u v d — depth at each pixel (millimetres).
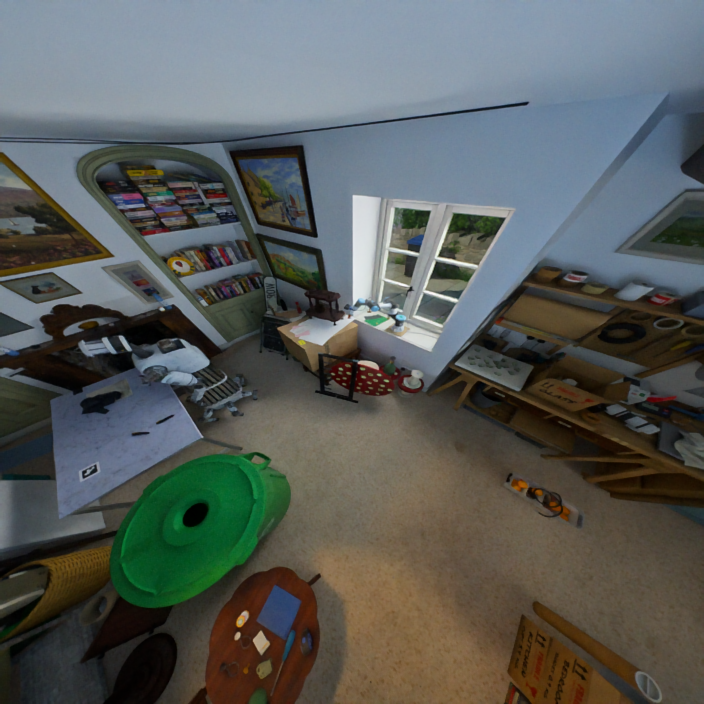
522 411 2001
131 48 327
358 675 1116
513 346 1769
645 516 1603
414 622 1243
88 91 510
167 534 973
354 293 2049
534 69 419
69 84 466
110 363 2508
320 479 1811
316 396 2460
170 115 762
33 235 1417
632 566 1406
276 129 1092
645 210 1038
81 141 1324
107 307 1922
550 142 732
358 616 1261
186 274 2206
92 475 1271
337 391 2511
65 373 1937
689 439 1217
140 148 1477
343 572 1398
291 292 2894
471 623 1238
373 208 1513
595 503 1667
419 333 2080
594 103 635
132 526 1006
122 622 1099
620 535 1523
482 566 1413
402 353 2228
